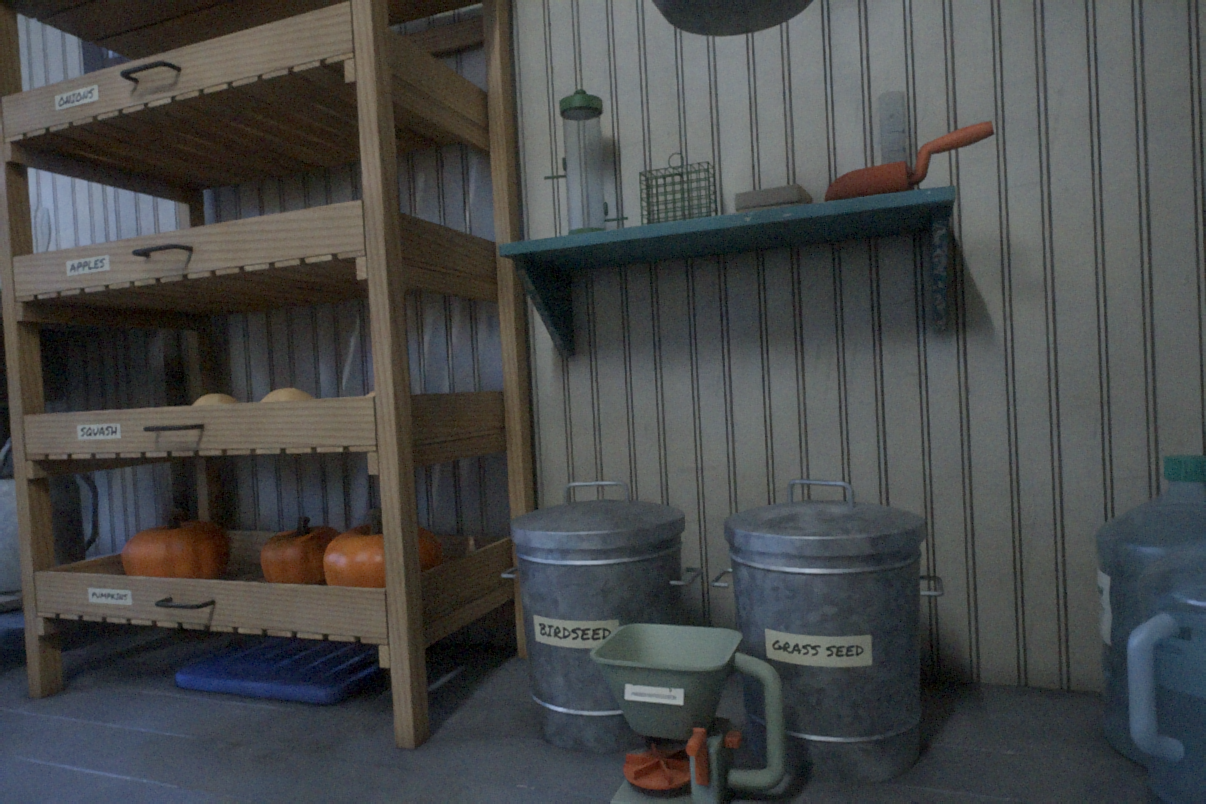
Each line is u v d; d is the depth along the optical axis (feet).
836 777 3.446
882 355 4.605
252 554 6.155
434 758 3.899
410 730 4.001
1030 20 4.265
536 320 5.393
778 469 4.845
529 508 5.306
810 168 4.705
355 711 4.538
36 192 7.133
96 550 7.046
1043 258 4.291
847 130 4.621
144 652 5.871
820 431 4.745
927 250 4.494
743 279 4.875
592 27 5.164
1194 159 4.034
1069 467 4.283
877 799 3.310
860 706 3.415
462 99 4.949
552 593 3.873
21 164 4.990
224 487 6.467
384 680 5.021
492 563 5.065
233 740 4.234
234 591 4.392
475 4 5.379
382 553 4.466
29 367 5.022
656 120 5.033
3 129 4.934
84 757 4.119
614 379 5.208
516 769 3.740
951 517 4.505
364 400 4.025
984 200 4.380
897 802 3.279
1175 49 4.037
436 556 4.694
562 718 3.912
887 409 4.605
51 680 5.071
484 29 5.208
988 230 4.379
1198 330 4.049
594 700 3.842
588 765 3.743
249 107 4.555
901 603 3.457
